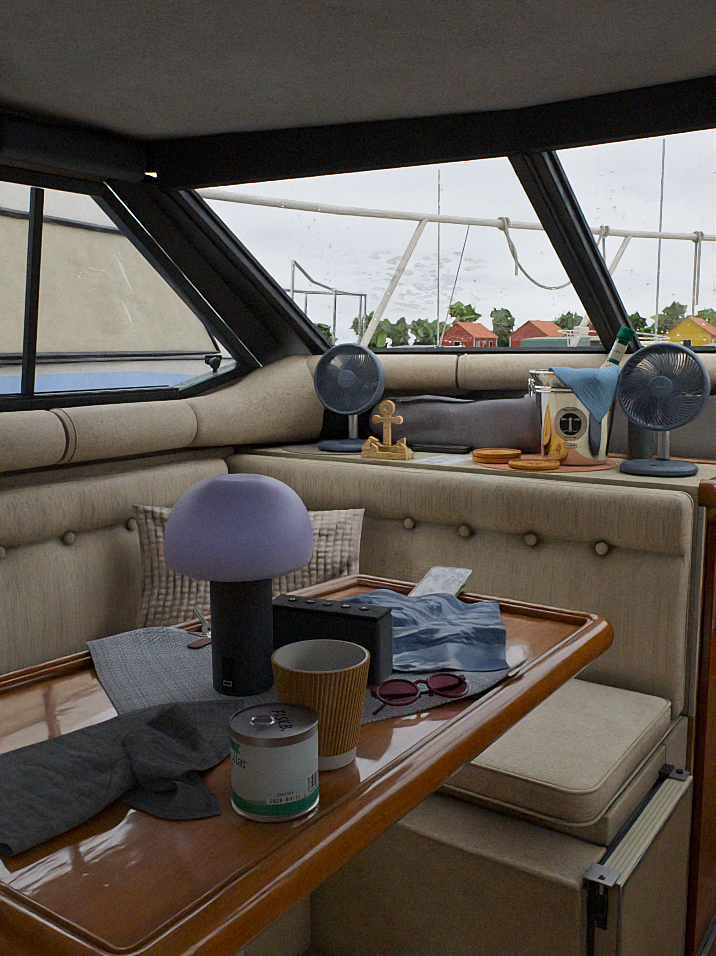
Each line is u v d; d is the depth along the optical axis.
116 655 1.213
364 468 2.148
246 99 1.649
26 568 1.860
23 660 1.867
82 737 0.985
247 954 1.527
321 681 0.876
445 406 2.357
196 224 2.052
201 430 2.223
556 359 2.311
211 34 1.325
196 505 1.038
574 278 2.056
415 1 1.195
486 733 0.999
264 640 1.100
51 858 0.755
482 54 1.396
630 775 1.553
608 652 1.827
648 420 1.928
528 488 1.897
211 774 0.901
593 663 1.850
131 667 1.191
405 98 1.630
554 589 1.877
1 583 1.819
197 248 2.166
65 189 1.866
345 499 2.173
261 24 1.283
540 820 1.511
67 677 1.169
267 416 2.395
